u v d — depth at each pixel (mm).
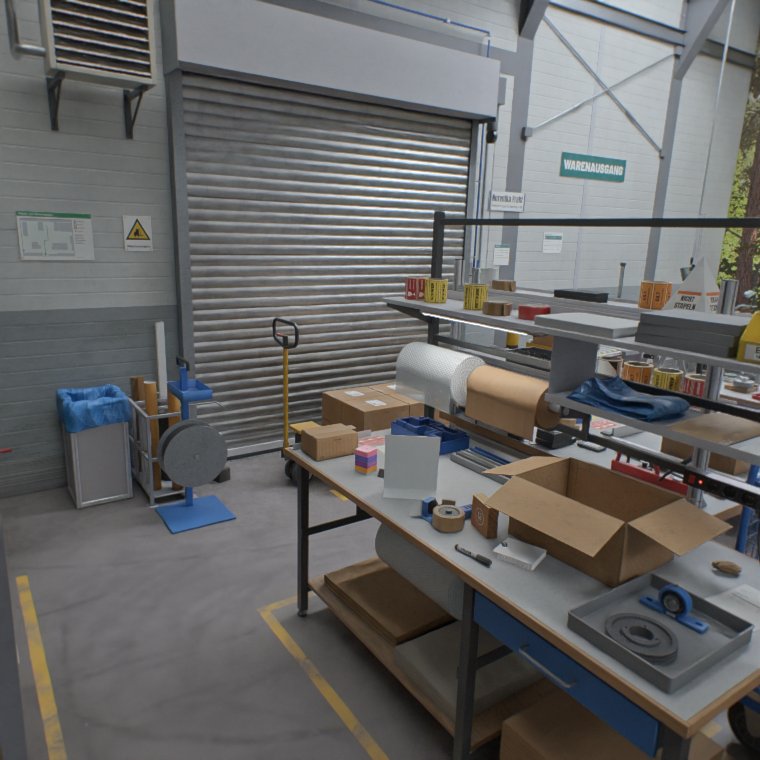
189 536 3713
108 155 4077
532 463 2176
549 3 5902
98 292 4216
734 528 4044
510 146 6003
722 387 3999
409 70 4837
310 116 4700
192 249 4407
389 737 2295
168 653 2705
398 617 2630
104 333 4291
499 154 5950
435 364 2715
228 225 4516
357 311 5304
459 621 2604
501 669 2330
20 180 3839
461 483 2466
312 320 5072
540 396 2268
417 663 2346
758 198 8096
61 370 4189
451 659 2373
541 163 6287
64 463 4324
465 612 1921
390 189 5232
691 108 7478
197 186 4338
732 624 1594
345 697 2480
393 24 5028
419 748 2251
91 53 3481
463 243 5804
